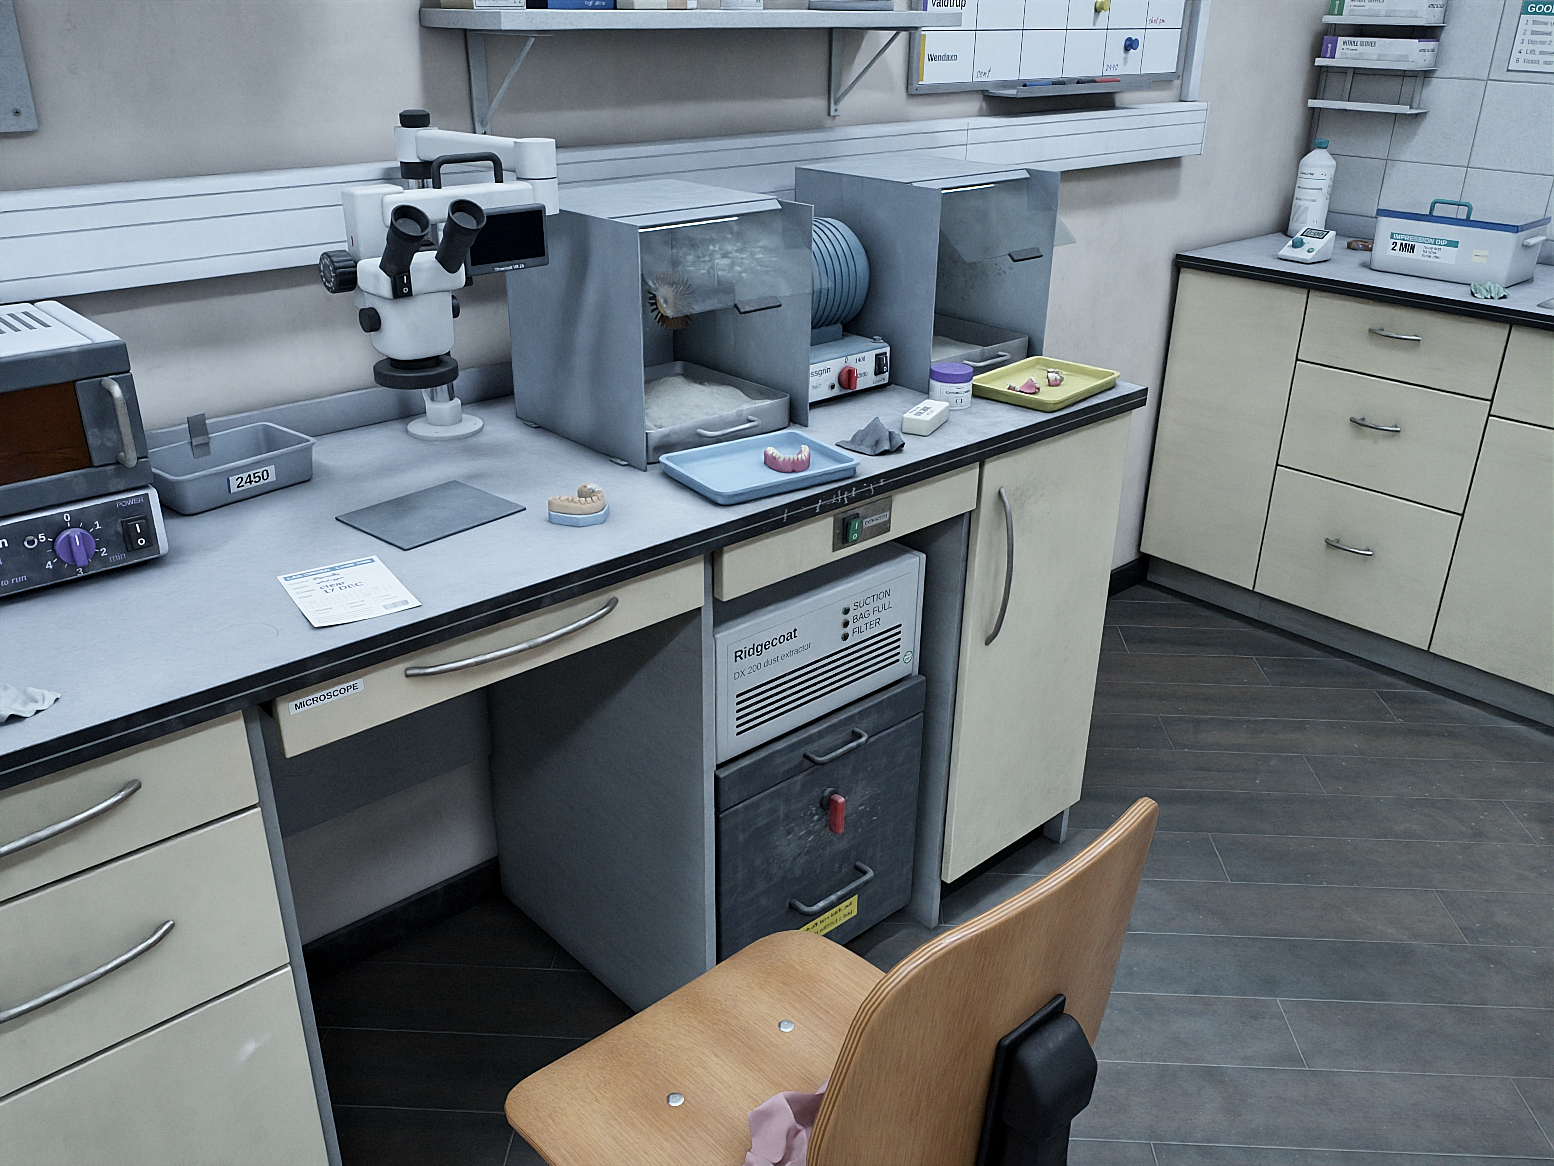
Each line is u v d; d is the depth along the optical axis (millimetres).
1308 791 2602
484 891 2248
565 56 1853
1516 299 2684
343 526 1467
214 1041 1267
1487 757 2727
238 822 1207
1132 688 2983
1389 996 2066
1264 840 2448
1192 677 3035
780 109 2154
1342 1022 2012
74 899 1122
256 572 1348
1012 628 2029
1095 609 2190
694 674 1620
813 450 1707
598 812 1918
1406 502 2890
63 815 1091
